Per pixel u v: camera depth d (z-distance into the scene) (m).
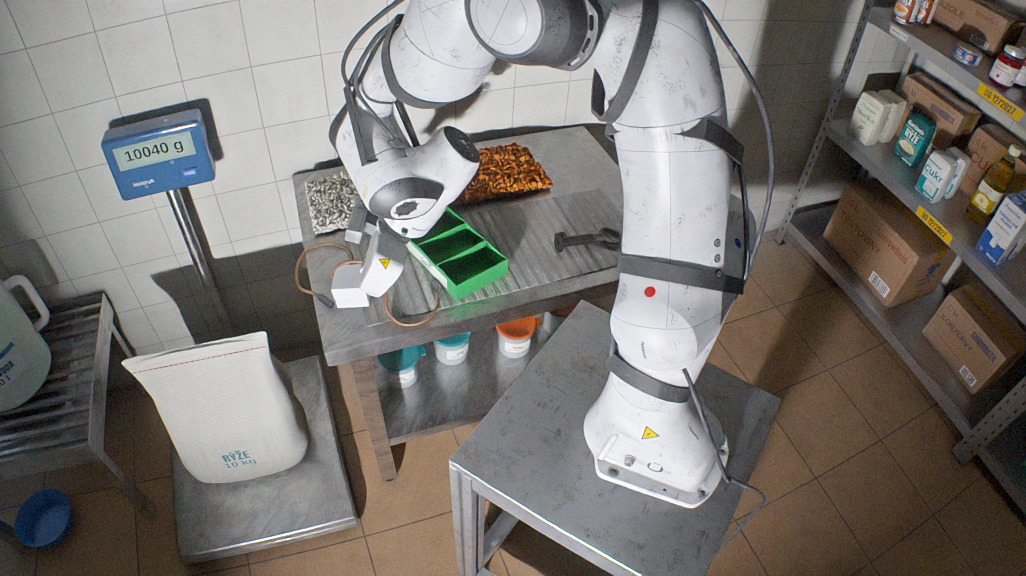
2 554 1.170
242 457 1.257
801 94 1.820
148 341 1.521
